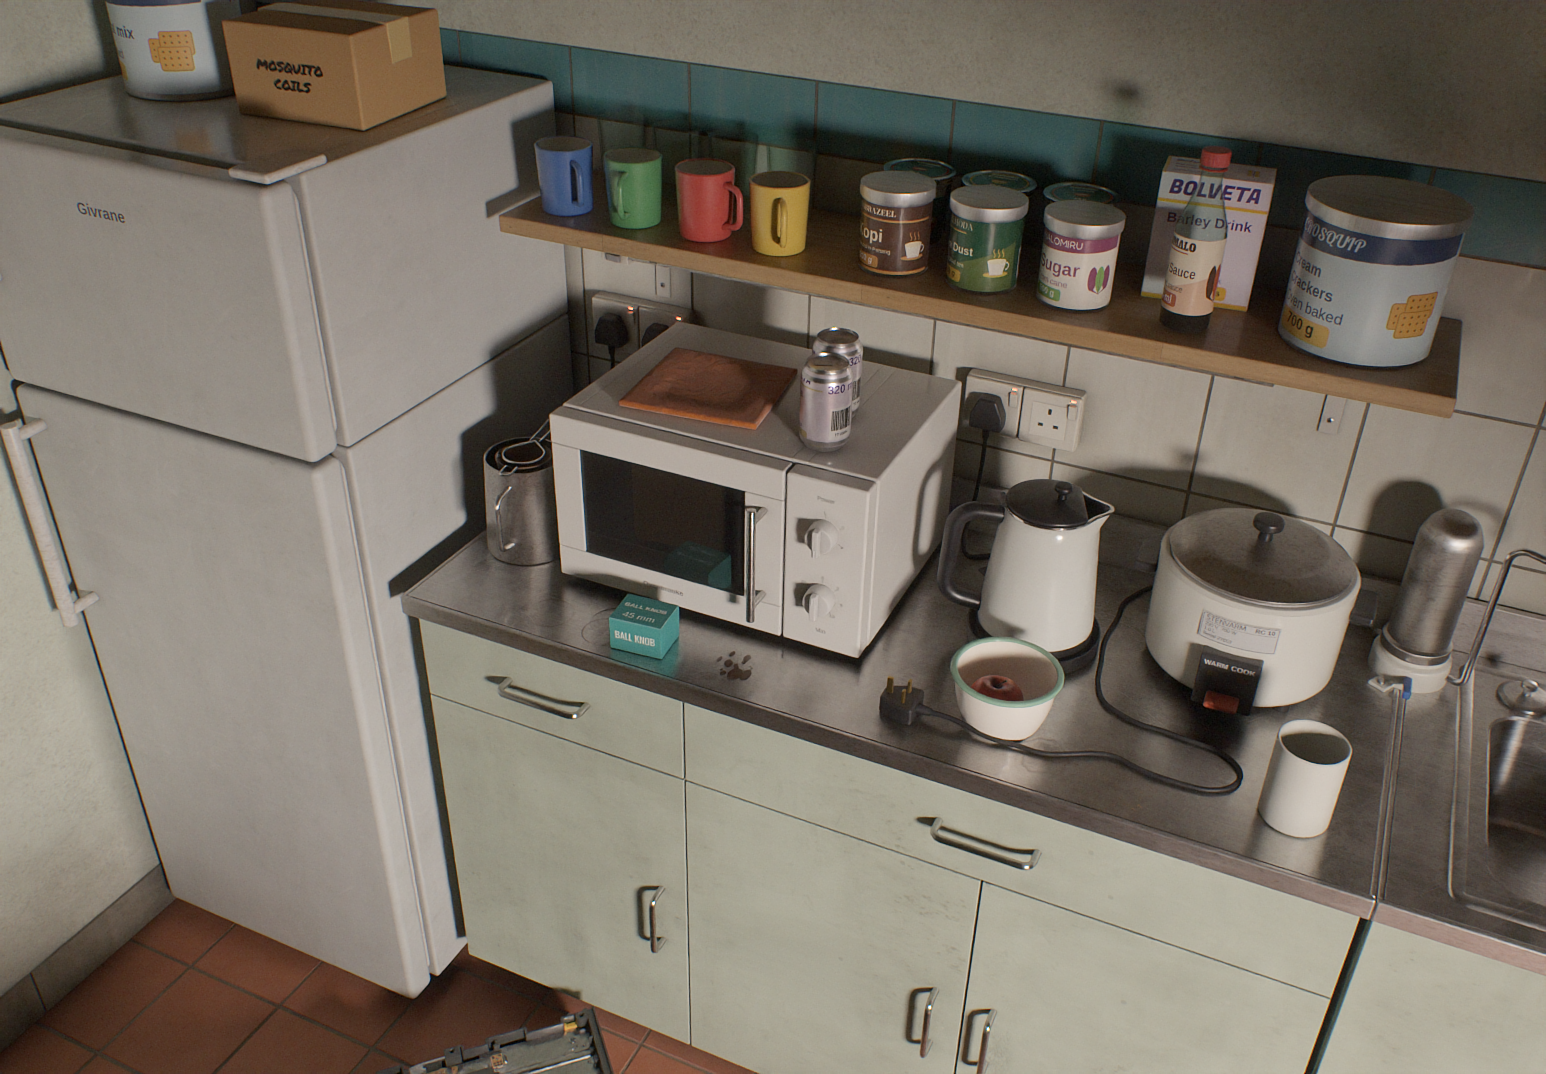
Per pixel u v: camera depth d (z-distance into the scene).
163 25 1.786
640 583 1.865
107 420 1.863
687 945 2.038
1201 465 1.895
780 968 1.970
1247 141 1.666
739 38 1.873
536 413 2.186
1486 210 1.592
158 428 1.831
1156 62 1.664
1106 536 1.992
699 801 1.866
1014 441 1.998
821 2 1.801
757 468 1.686
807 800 1.777
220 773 2.186
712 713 1.772
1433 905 1.452
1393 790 1.606
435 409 1.936
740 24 1.863
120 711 2.222
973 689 1.661
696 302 2.111
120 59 1.841
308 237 1.633
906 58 1.790
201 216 1.600
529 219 1.864
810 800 1.775
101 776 2.281
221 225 1.594
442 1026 2.294
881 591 1.788
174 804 2.296
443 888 2.280
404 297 1.813
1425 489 1.781
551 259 2.117
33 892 2.208
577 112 2.035
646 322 2.128
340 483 1.785
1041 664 1.699
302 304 1.641
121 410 1.865
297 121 1.773
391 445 1.864
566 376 2.243
